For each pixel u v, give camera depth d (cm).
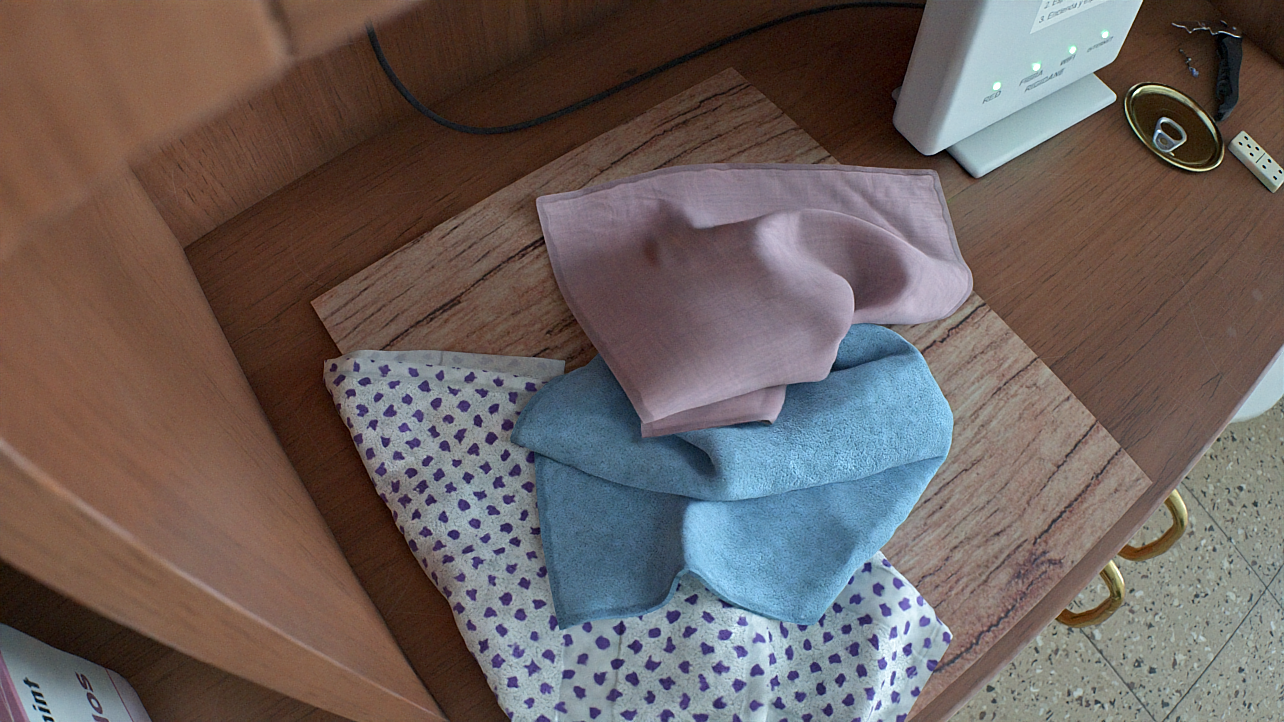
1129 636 91.5
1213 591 93.3
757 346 40.0
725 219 48.9
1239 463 101.0
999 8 40.8
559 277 47.3
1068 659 90.8
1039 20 44.0
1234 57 55.9
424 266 48.1
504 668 36.4
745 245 43.5
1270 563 94.3
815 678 37.4
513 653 36.7
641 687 35.5
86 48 5.2
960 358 45.2
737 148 51.8
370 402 42.6
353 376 43.3
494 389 43.1
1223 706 86.4
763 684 34.9
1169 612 92.5
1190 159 52.2
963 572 39.9
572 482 41.2
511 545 39.4
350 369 43.5
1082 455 42.5
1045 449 42.7
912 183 50.7
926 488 41.9
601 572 37.9
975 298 46.9
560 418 41.3
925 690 37.4
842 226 44.9
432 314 46.7
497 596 37.7
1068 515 41.0
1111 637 91.6
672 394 39.7
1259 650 89.1
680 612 36.9
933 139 49.0
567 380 43.3
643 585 37.6
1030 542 40.5
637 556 38.6
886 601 37.7
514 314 46.6
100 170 6.0
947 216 49.6
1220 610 92.1
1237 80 54.6
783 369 40.1
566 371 45.1
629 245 48.1
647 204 49.7
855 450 39.9
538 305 46.9
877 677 36.4
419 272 47.9
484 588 37.9
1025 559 40.1
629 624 36.9
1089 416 43.5
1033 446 42.8
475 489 41.0
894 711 36.8
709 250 44.4
